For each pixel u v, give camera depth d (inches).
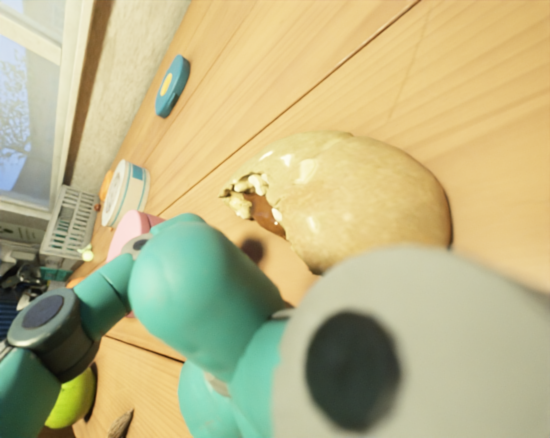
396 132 3.24
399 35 3.54
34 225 63.15
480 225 2.37
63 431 101.32
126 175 12.91
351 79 4.05
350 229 2.61
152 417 6.85
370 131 3.55
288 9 6.19
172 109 13.51
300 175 3.25
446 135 2.77
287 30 5.99
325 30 4.86
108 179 23.13
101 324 2.65
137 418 7.63
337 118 4.09
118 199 12.61
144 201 13.30
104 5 17.79
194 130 9.78
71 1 19.06
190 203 8.32
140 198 13.16
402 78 3.35
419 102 3.09
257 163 4.21
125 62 21.70
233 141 6.88
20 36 21.64
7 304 256.50
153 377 7.41
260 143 5.76
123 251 3.42
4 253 93.72
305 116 4.73
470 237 2.40
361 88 3.85
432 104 2.97
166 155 12.30
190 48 13.61
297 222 3.04
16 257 87.34
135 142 21.85
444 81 2.92
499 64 2.54
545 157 2.14
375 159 2.77
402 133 3.17
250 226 5.31
